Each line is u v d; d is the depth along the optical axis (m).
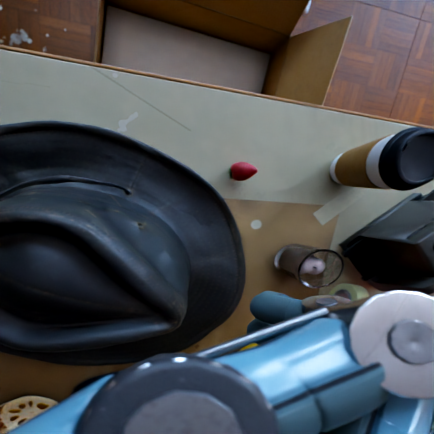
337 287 0.436
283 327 0.051
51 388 0.409
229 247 0.380
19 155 0.295
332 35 0.664
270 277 0.417
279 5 0.677
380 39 1.026
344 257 0.409
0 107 0.287
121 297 0.250
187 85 0.313
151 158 0.315
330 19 0.973
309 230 0.403
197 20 0.728
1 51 0.272
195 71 0.801
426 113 1.158
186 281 0.304
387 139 0.291
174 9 0.700
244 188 0.365
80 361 0.394
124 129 0.315
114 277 0.243
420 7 1.016
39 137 0.289
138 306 0.258
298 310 0.108
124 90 0.303
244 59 0.814
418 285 0.359
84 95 0.297
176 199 0.337
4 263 0.227
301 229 0.400
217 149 0.342
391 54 1.052
